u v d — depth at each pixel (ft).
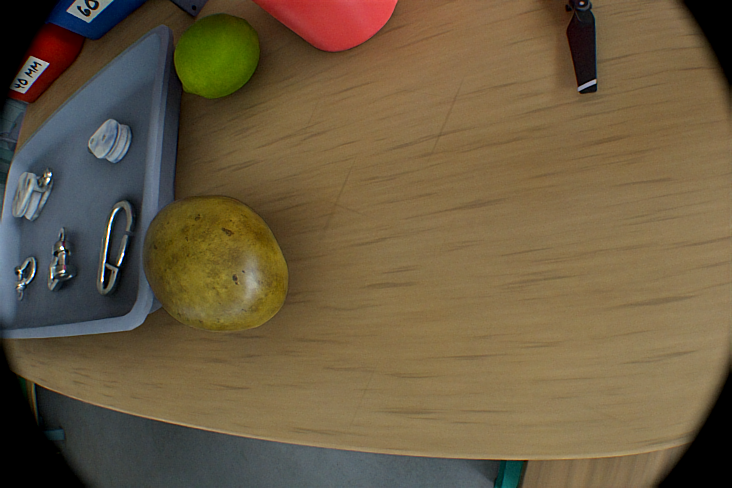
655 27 0.497
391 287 0.603
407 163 0.637
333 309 0.640
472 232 0.565
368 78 0.711
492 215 0.557
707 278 0.414
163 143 0.851
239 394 0.690
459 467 2.940
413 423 0.542
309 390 0.628
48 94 1.588
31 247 1.257
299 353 0.651
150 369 0.816
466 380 0.524
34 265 1.176
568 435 0.450
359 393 0.588
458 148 0.602
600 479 0.698
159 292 0.526
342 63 0.748
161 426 4.510
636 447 0.409
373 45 0.724
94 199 1.064
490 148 0.579
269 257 0.552
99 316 0.892
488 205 0.563
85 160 1.154
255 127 0.819
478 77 0.613
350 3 0.605
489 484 2.808
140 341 0.850
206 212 0.542
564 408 0.461
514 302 0.518
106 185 1.045
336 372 0.613
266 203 0.757
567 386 0.465
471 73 0.620
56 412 5.890
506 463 2.392
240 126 0.842
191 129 0.924
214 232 0.525
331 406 0.604
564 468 0.737
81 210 1.093
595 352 0.460
